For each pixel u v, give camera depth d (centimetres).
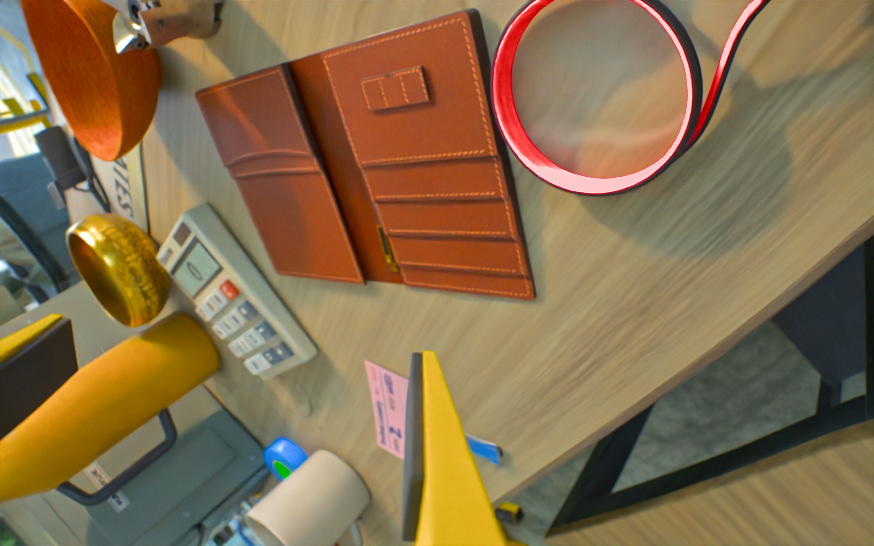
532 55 20.8
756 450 37.7
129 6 27.5
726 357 123.9
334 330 40.1
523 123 22.5
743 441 132.1
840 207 16.8
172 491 55.7
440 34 21.7
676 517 41.7
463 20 20.8
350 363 41.2
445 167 25.2
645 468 157.5
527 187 23.9
